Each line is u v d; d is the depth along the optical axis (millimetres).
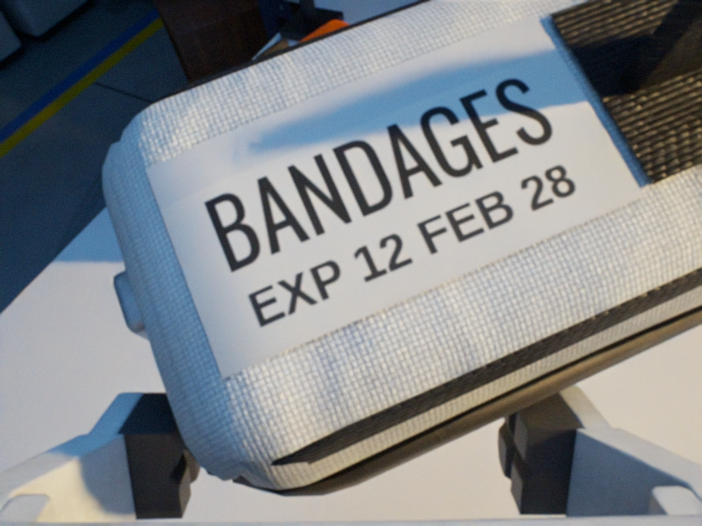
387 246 84
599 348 95
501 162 87
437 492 377
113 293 517
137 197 90
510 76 91
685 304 93
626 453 90
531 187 86
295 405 80
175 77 2013
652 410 387
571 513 102
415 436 100
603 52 92
